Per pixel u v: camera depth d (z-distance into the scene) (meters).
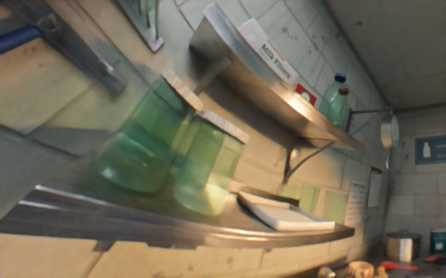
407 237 0.563
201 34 0.228
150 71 0.143
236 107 0.368
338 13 1.019
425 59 1.199
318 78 0.780
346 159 0.789
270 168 0.392
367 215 0.752
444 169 1.106
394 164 1.314
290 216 0.245
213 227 0.061
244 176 0.297
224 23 0.198
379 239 0.730
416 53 1.169
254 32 0.272
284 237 0.140
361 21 1.042
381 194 1.020
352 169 0.806
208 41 0.239
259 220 0.159
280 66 0.325
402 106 1.691
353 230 0.299
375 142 1.188
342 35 1.113
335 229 0.263
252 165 0.340
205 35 0.228
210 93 0.301
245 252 0.132
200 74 0.284
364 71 1.320
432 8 0.923
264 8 0.549
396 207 0.984
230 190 0.229
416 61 1.222
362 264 0.308
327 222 0.260
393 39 1.109
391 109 0.876
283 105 0.359
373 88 1.413
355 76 1.153
